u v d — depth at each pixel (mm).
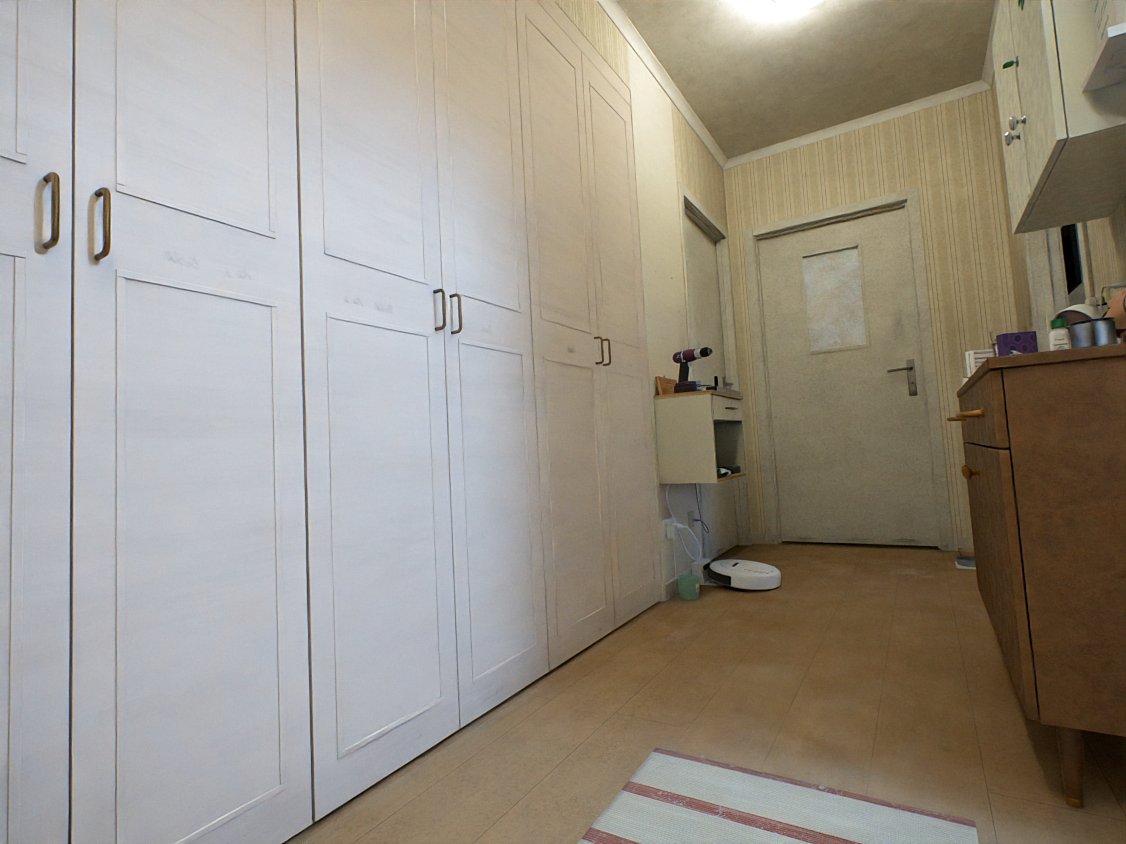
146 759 854
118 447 854
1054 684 1006
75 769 784
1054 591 1010
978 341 3219
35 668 758
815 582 2699
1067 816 993
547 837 1011
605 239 2325
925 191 3374
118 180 882
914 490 3408
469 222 1599
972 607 2190
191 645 918
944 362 3300
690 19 2638
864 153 3549
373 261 1298
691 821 1026
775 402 3837
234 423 1004
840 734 1307
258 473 1033
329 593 1134
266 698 1012
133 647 852
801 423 3748
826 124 3583
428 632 1345
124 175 890
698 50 2848
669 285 2908
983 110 3240
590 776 1193
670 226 2993
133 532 864
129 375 876
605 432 2186
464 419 1509
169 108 956
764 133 3649
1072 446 1004
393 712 1241
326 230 1195
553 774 1208
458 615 1434
